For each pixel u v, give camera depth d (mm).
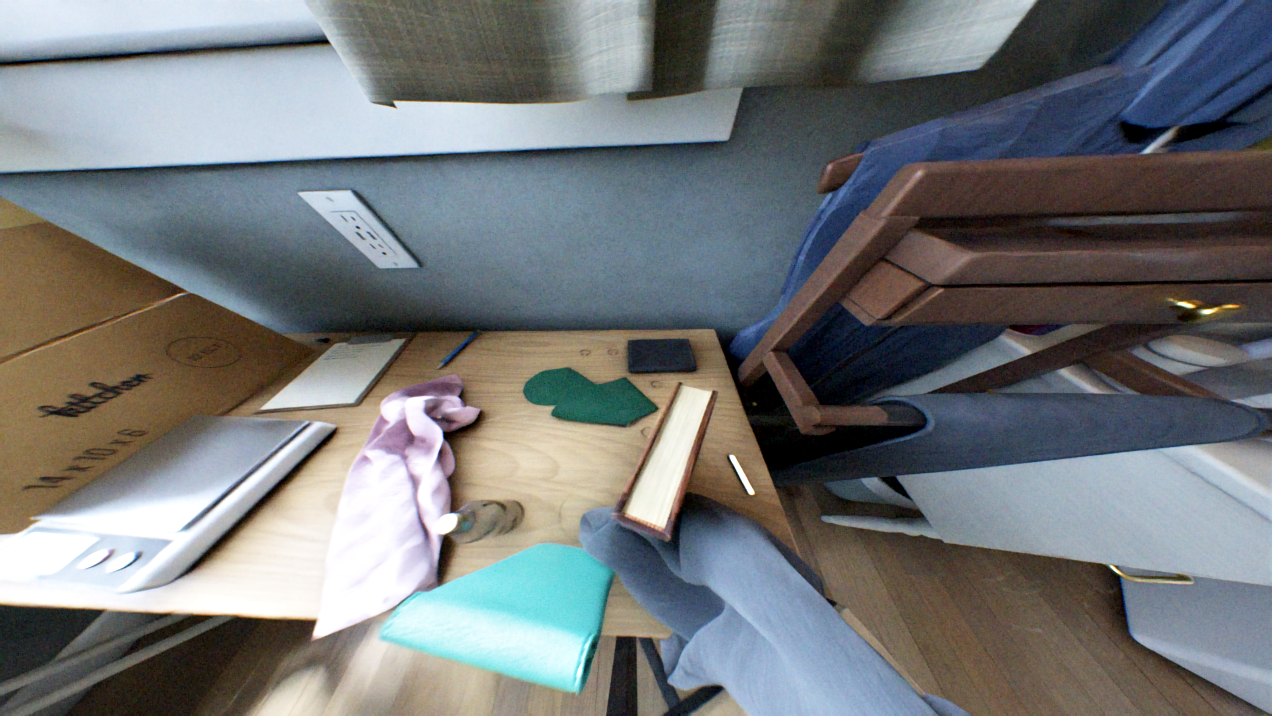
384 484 235
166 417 318
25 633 550
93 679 472
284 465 282
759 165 257
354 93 208
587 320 485
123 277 286
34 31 174
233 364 368
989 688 563
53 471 257
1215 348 285
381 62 130
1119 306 168
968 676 576
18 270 237
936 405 204
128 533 227
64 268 256
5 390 237
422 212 307
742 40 129
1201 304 159
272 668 622
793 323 259
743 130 233
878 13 154
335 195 287
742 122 228
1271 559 232
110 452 285
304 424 301
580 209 300
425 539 220
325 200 293
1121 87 155
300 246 353
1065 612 642
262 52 190
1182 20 138
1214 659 514
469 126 225
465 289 420
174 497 243
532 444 310
